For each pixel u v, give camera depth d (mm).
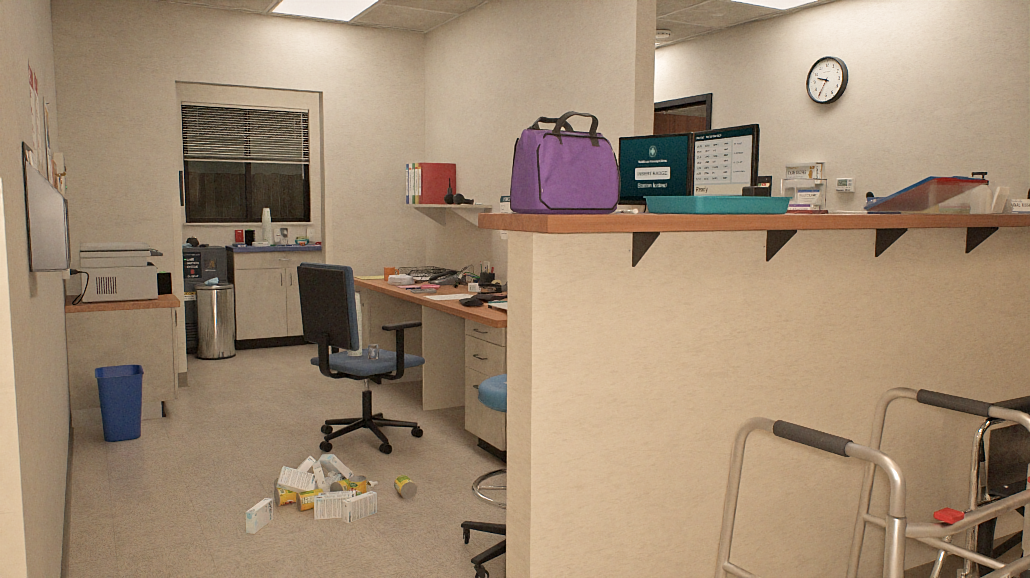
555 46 4447
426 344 4864
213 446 4155
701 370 2055
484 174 5303
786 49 5413
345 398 5195
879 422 1941
